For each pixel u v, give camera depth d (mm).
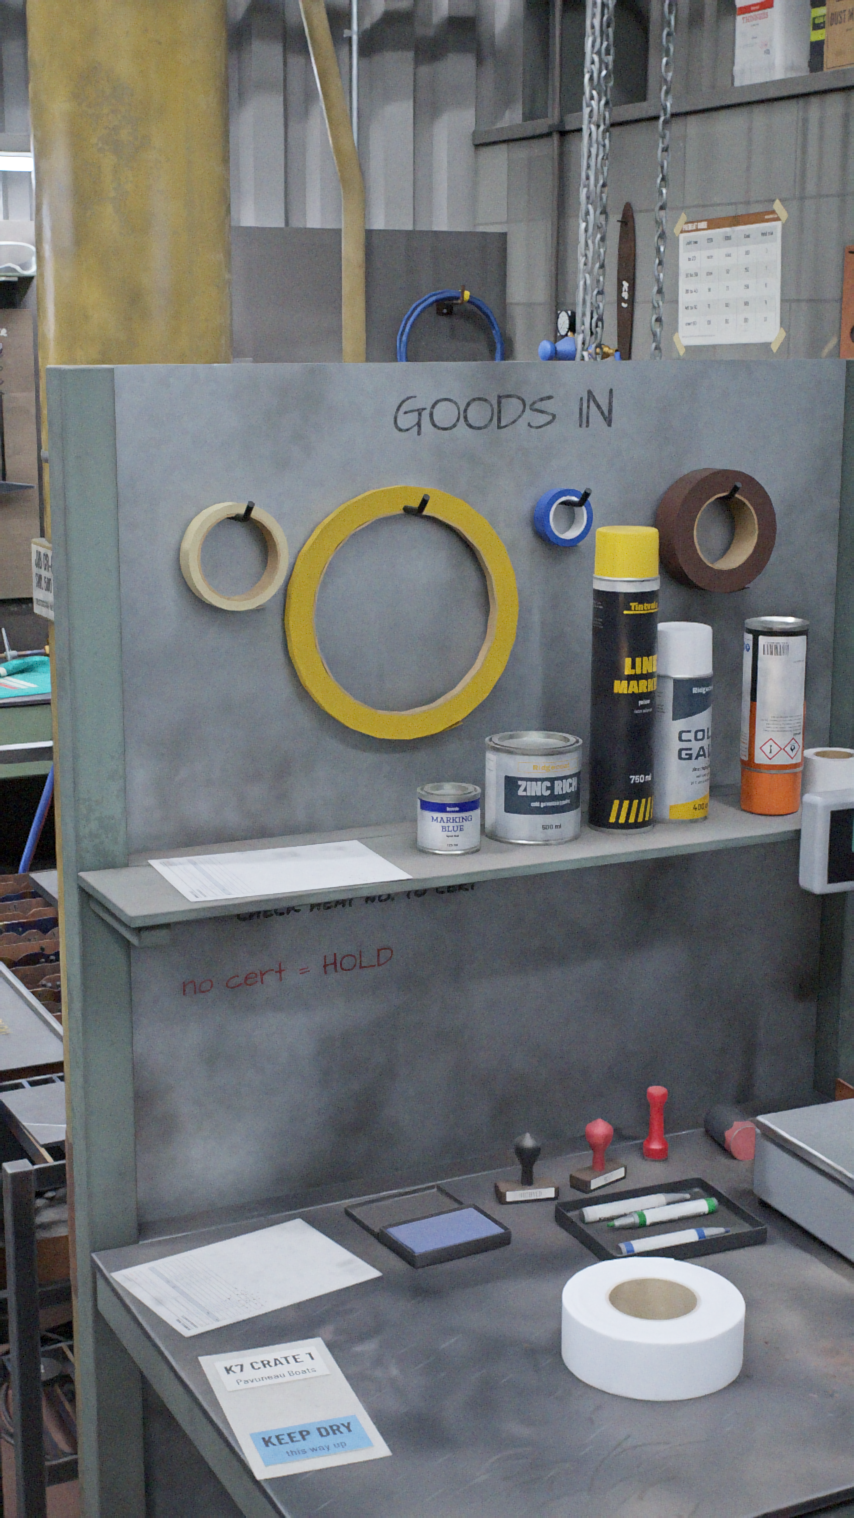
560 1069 2223
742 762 2115
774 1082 2360
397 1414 1677
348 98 5722
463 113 5884
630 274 5225
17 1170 2350
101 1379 1997
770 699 2077
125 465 1878
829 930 2332
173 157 1932
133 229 1932
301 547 1971
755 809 2109
